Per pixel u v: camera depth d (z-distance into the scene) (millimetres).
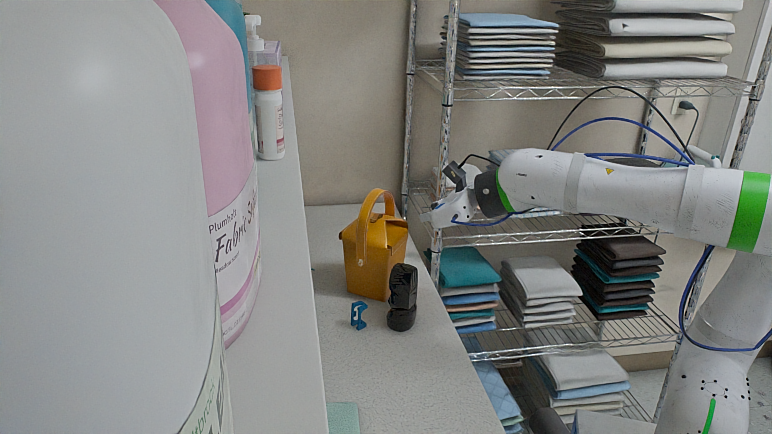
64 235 118
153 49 151
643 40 1454
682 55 1468
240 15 540
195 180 188
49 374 125
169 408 161
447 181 1587
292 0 1600
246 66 556
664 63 1471
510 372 2351
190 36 320
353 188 1877
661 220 875
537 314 1803
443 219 1147
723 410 929
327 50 1675
